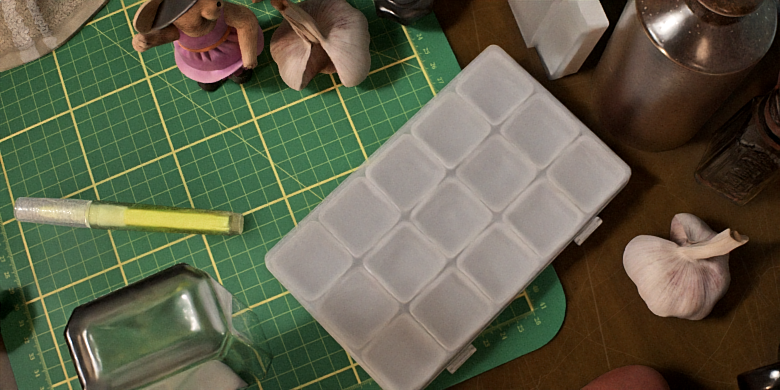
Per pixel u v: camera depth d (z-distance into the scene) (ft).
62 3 1.783
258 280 1.641
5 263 1.662
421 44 1.747
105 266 1.655
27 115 1.737
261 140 1.708
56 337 1.624
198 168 1.698
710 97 1.413
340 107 1.719
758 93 1.711
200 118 1.723
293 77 1.640
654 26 1.328
